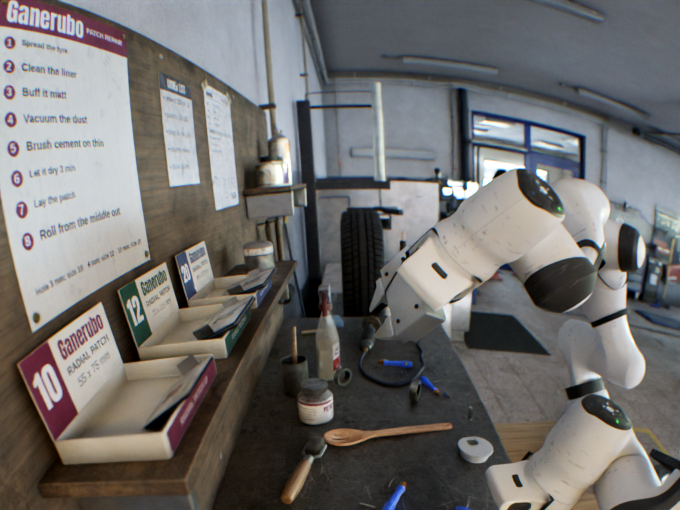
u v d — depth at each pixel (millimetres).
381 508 802
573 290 416
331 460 917
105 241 381
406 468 885
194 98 513
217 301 603
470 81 3929
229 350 479
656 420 2660
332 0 1721
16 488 296
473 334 3776
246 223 972
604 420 431
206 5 457
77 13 160
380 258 1548
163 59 367
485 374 3144
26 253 264
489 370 3199
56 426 325
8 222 230
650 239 5101
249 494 852
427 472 872
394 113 4564
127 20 268
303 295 2534
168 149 473
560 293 424
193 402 374
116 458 331
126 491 321
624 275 693
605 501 478
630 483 446
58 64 190
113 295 421
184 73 446
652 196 4553
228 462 925
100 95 277
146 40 303
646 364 3469
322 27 2370
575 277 404
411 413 1042
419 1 1622
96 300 388
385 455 921
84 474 326
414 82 4131
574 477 481
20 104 179
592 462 458
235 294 603
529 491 528
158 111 412
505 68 3057
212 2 476
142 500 381
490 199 346
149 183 449
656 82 1704
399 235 3057
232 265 883
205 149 618
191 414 370
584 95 3192
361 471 885
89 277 366
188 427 364
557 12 1195
